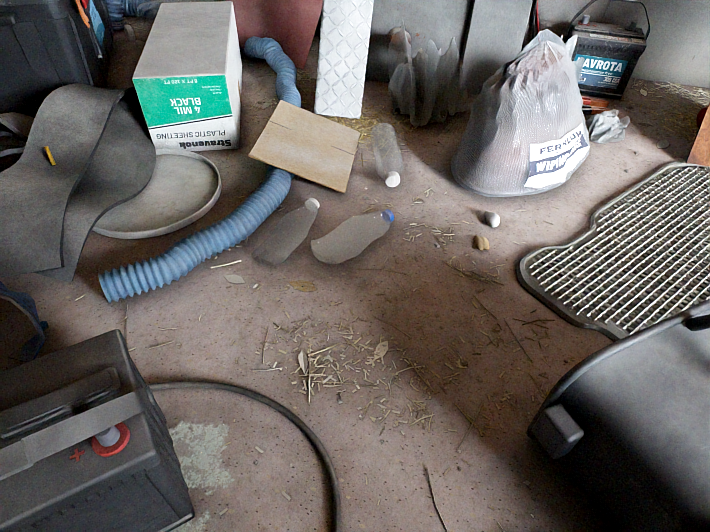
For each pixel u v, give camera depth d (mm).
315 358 767
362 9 1193
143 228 969
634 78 1509
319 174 1045
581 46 1335
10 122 1045
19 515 417
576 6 1419
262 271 898
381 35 1409
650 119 1330
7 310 822
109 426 433
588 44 1327
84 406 486
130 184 1033
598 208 1051
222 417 695
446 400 722
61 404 479
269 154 1029
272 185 995
